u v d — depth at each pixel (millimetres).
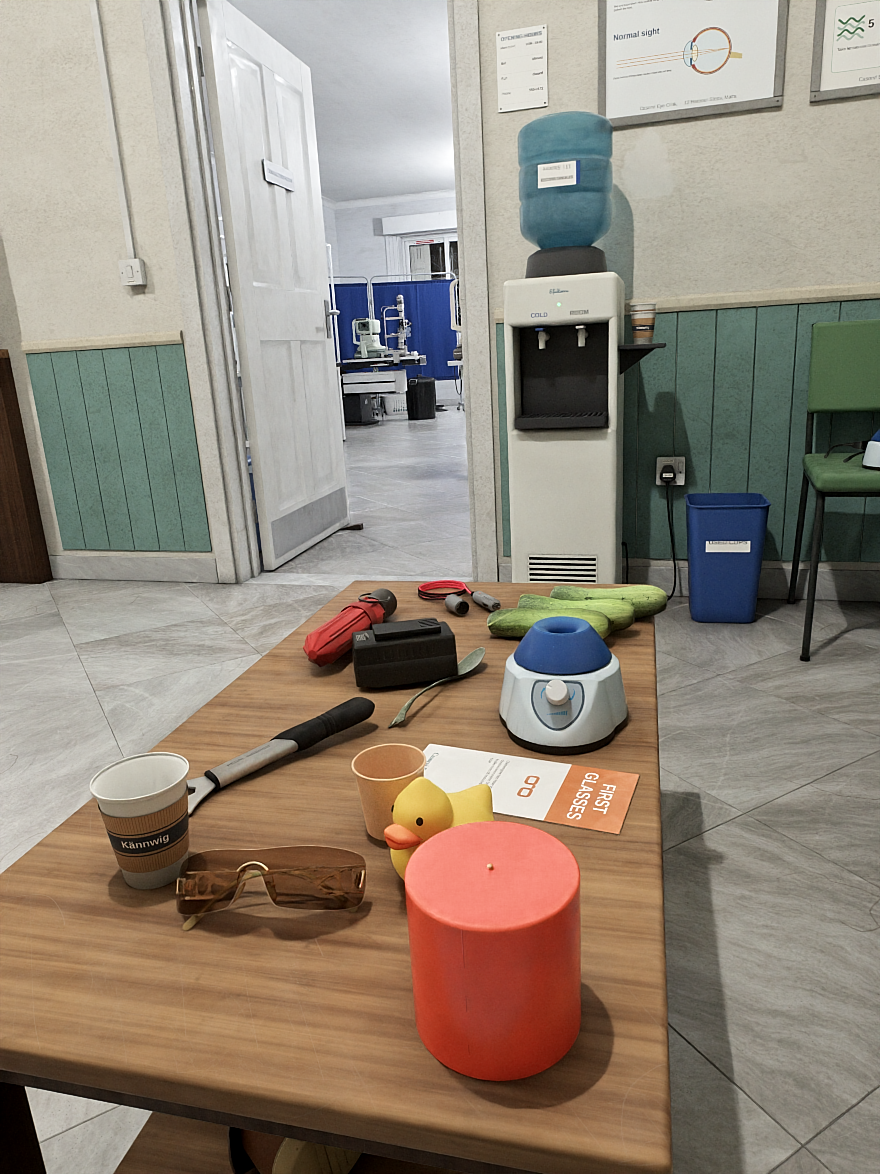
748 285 2372
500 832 492
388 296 10772
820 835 1369
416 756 685
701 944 1139
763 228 2321
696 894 1241
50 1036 486
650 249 2415
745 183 2301
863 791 1491
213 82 2777
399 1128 424
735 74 2227
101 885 626
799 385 2405
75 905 604
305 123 3503
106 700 2094
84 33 2690
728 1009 1026
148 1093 463
